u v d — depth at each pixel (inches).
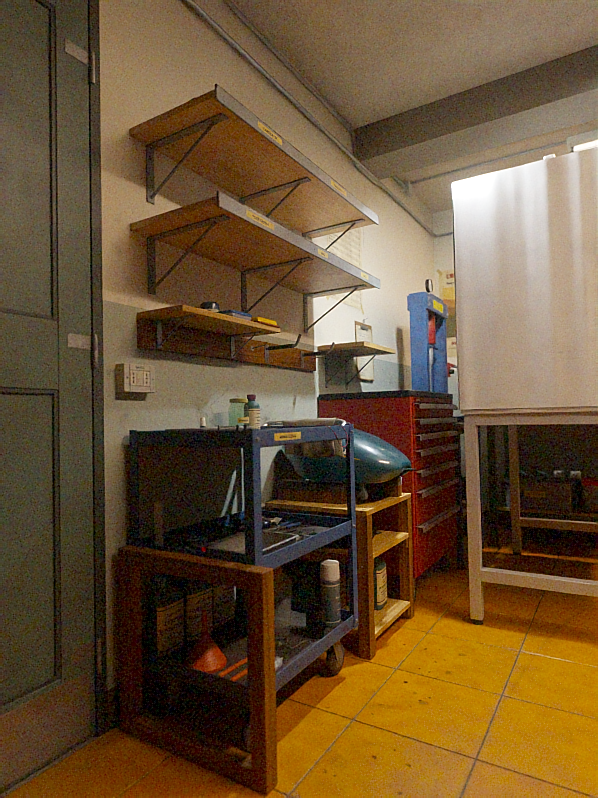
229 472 74.94
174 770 49.38
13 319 48.85
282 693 62.77
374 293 122.96
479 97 101.46
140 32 63.40
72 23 55.42
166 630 57.80
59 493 52.32
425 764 49.43
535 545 129.89
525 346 78.37
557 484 123.81
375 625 75.27
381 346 99.90
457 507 106.41
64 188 53.92
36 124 51.97
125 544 58.81
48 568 51.41
